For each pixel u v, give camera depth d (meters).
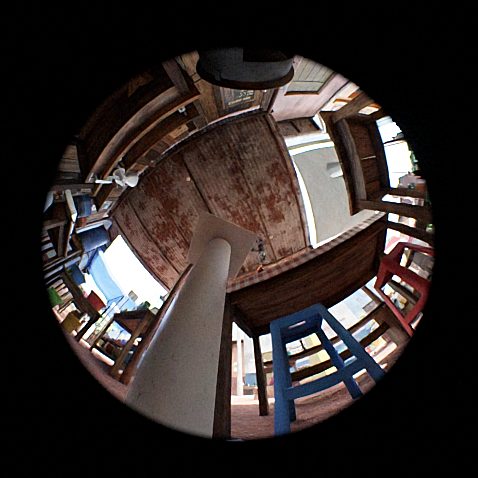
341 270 0.672
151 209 1.940
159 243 2.301
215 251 0.445
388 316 0.401
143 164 1.218
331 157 1.562
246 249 0.631
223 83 0.278
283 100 1.064
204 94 0.591
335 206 1.869
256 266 2.702
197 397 0.063
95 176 0.340
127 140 0.334
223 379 0.242
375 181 0.414
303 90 0.811
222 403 0.159
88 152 0.285
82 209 0.510
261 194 1.974
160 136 0.773
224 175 1.807
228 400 0.177
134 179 0.677
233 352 4.723
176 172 1.689
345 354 0.476
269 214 2.152
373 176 0.404
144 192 1.778
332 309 4.393
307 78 0.530
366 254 0.630
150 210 1.954
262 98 0.835
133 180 0.673
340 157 0.396
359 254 0.626
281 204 2.075
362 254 0.628
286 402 0.116
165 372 0.076
